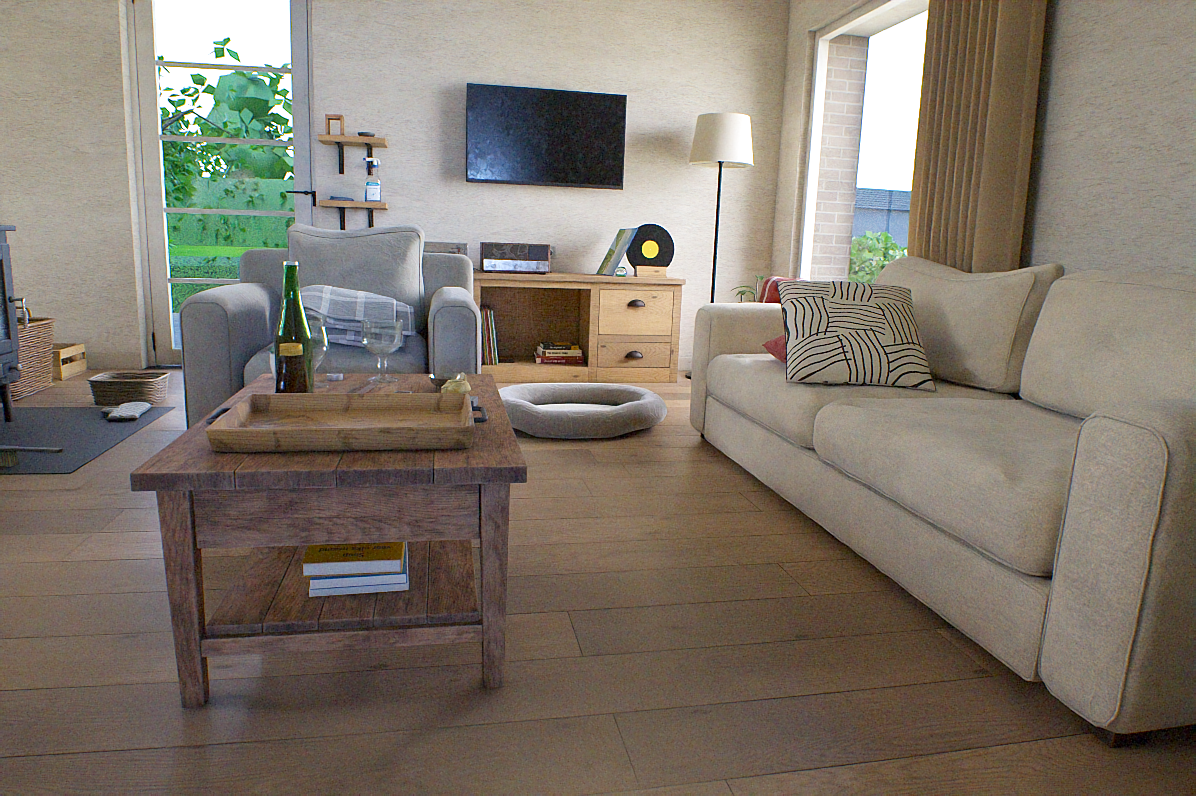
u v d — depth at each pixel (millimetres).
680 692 1361
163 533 1181
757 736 1242
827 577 1872
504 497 1278
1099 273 2085
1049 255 2676
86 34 3976
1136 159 2320
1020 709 1334
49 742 1145
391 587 1401
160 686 1309
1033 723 1293
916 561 1687
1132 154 2333
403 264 2931
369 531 1258
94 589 1653
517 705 1304
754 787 1120
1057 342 2011
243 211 4406
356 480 1198
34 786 1050
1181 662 1158
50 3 3913
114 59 4027
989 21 2686
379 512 1255
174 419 3208
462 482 1233
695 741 1224
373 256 2913
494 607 1318
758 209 4904
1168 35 2199
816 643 1550
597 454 2916
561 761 1164
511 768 1144
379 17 4246
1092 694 1200
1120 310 1864
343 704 1285
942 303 2523
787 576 1871
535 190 4606
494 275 4195
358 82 4293
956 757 1199
